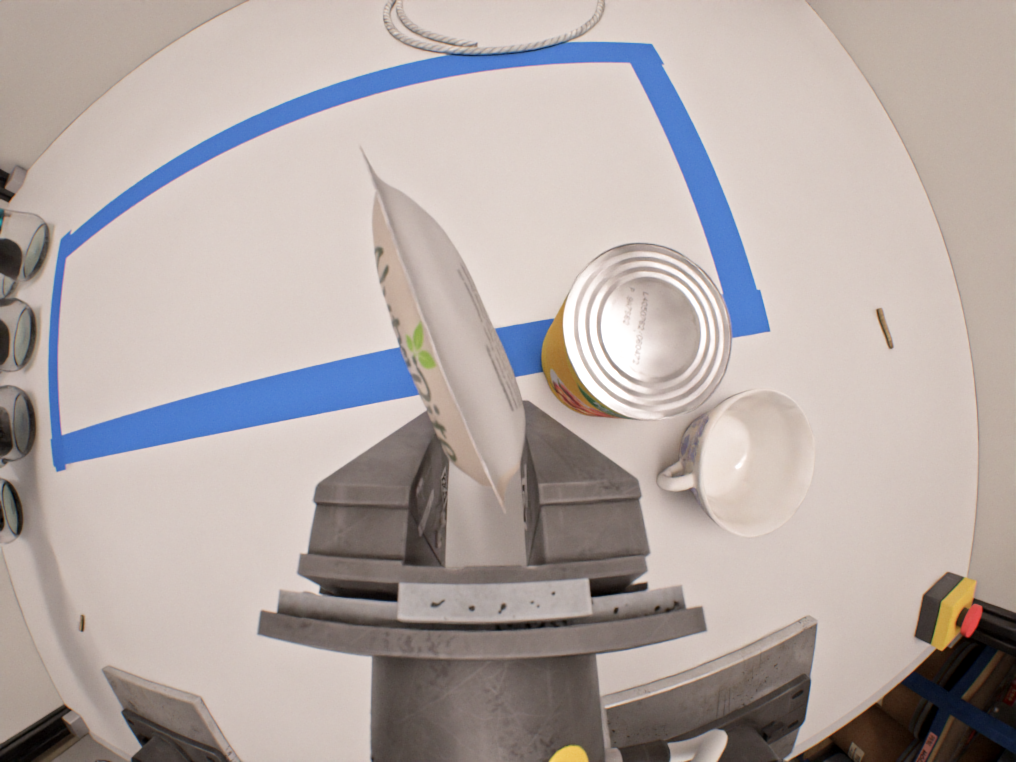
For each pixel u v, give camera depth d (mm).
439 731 59
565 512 90
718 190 268
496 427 82
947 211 260
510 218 261
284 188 258
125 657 224
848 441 260
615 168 266
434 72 268
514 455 84
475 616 71
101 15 137
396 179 261
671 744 82
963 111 168
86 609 224
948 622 200
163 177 257
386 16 264
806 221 270
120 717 212
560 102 269
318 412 250
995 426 237
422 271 81
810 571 252
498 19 274
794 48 289
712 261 264
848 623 250
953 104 177
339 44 269
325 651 239
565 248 261
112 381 244
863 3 211
